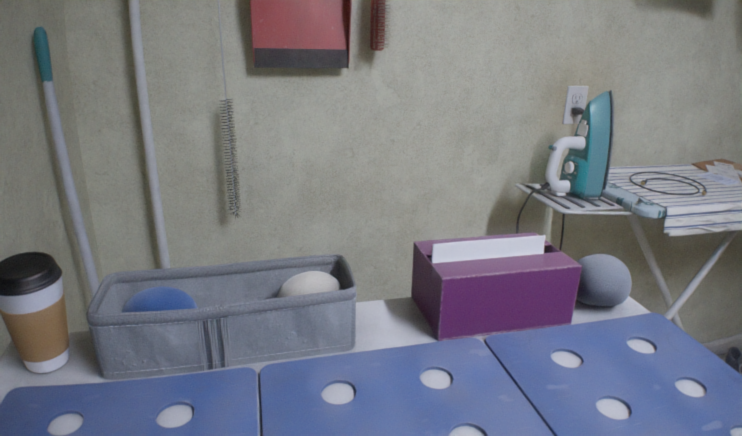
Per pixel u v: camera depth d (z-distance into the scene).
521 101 1.459
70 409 0.406
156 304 0.463
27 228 0.889
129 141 1.243
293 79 1.285
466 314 0.521
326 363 0.480
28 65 0.910
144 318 0.439
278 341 0.482
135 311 0.457
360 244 1.494
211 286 0.536
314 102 1.318
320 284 0.503
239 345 0.473
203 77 1.234
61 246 1.059
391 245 1.521
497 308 0.528
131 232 1.321
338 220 1.450
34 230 0.921
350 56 1.300
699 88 1.595
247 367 0.473
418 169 1.455
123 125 1.227
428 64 1.356
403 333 0.537
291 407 0.424
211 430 0.396
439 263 0.532
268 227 1.407
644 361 0.489
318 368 0.473
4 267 0.432
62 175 1.005
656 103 1.573
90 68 1.165
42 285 0.424
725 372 0.465
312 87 1.303
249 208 1.375
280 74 1.274
